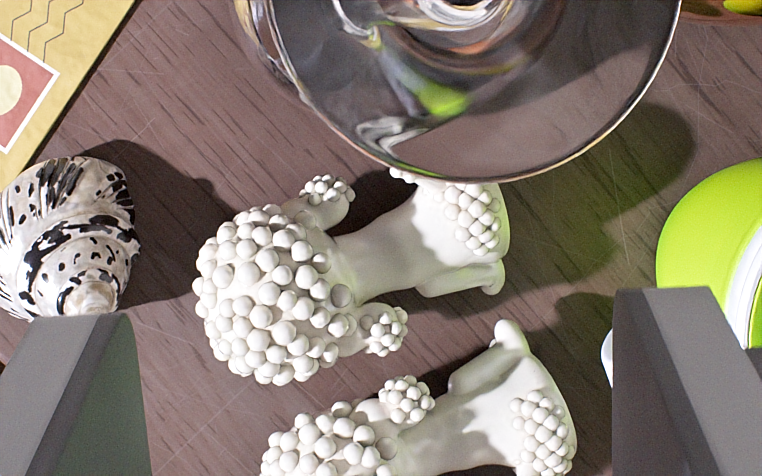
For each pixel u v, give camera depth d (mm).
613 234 426
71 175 389
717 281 351
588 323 429
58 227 380
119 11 396
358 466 375
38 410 93
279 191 411
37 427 91
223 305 365
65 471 89
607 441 435
